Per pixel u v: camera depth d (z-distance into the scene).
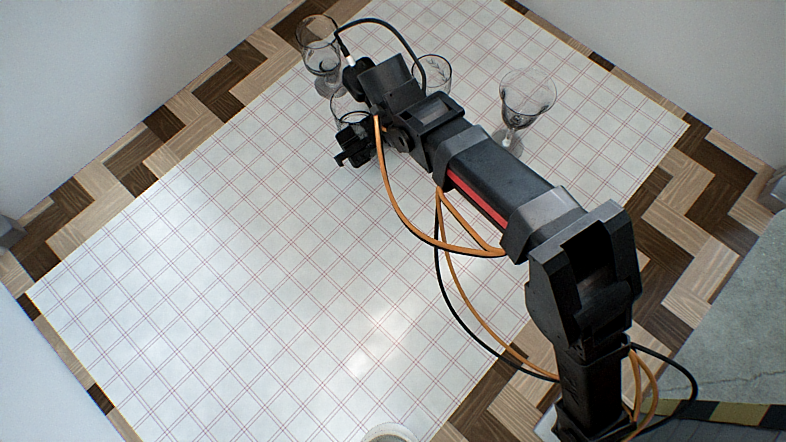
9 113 0.694
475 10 0.961
